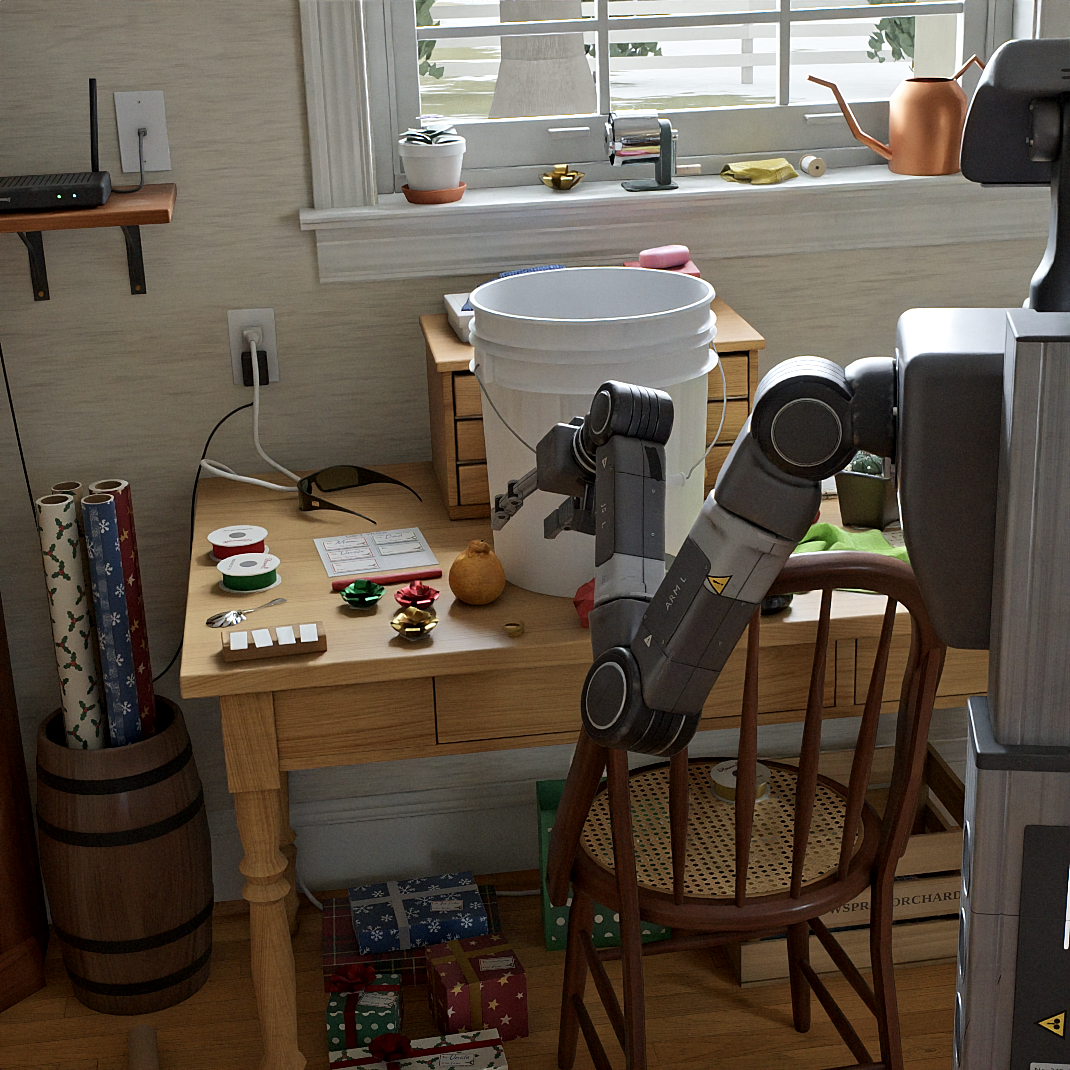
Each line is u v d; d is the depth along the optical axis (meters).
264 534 2.505
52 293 2.745
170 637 2.950
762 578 1.740
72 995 2.888
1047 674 1.523
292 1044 2.384
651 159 2.782
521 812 3.122
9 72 2.634
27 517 2.853
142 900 2.749
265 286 2.786
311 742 2.235
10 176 2.598
